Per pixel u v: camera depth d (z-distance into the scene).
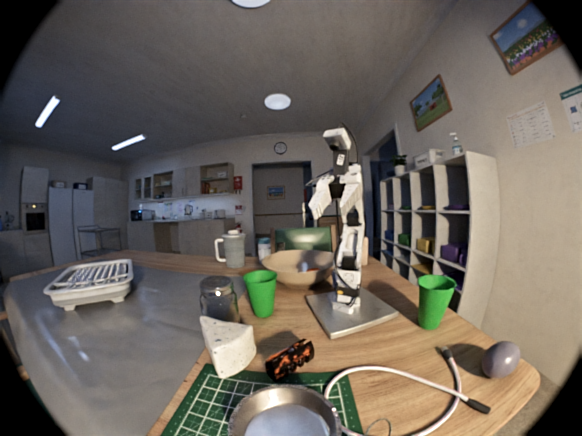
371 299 0.406
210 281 0.319
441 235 0.963
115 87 1.143
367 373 0.192
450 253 0.845
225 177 3.405
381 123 2.282
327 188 0.271
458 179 0.948
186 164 3.722
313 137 3.619
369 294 0.435
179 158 3.725
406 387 0.144
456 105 0.879
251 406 0.130
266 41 1.204
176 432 0.075
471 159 0.651
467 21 0.394
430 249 1.105
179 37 0.909
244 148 3.670
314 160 3.631
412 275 1.282
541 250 0.334
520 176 0.475
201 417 0.109
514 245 0.530
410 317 0.313
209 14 0.769
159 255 0.917
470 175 0.654
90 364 0.102
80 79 0.694
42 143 1.038
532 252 0.394
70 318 0.168
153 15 0.565
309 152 3.630
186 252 3.151
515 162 0.497
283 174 5.274
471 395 0.080
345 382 0.181
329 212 3.648
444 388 0.111
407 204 1.574
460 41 0.560
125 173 3.798
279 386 0.156
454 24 0.513
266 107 2.499
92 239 2.432
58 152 1.587
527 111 0.321
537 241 0.367
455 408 0.076
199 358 0.222
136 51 0.839
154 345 0.221
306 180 6.570
